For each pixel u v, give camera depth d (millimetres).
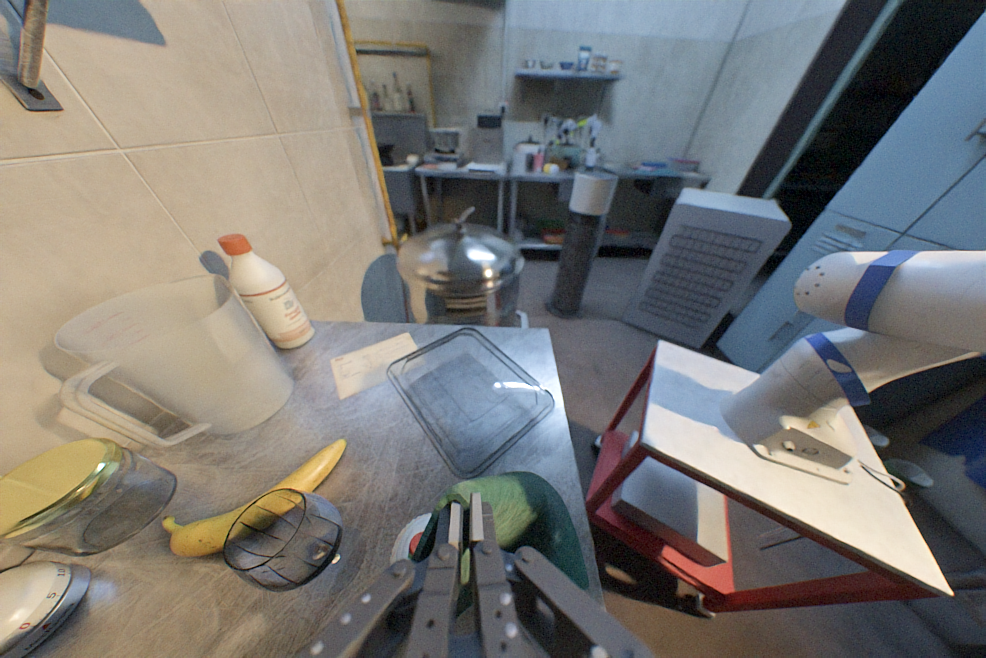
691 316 1720
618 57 2227
